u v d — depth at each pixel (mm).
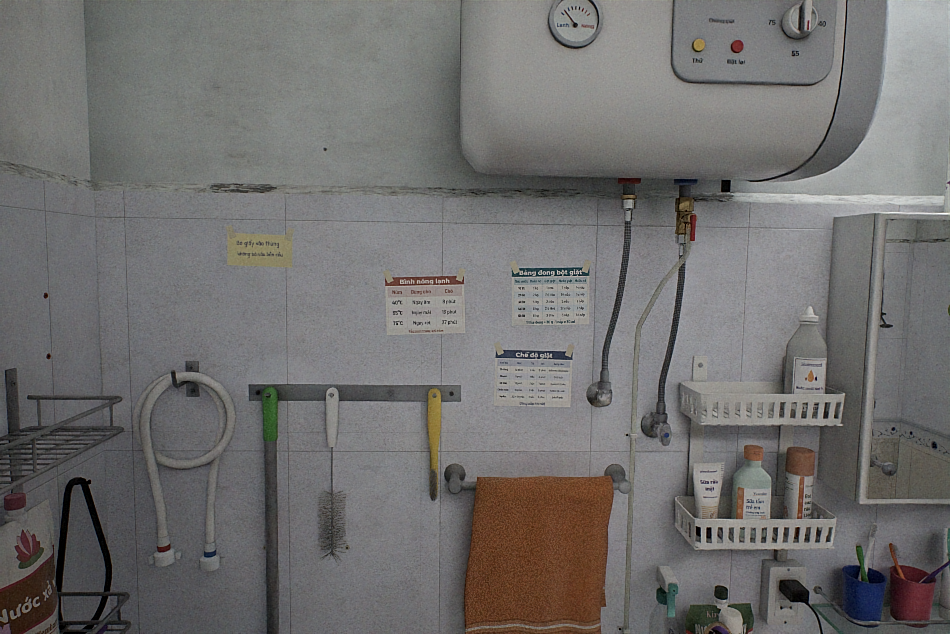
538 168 994
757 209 1228
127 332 1202
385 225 1203
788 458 1206
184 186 1187
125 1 1160
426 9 1182
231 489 1237
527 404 1244
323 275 1207
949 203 1176
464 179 1213
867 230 1132
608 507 1177
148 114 1179
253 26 1172
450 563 1268
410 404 1236
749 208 1227
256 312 1208
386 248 1207
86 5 1158
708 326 1245
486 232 1211
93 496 1185
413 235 1206
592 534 1178
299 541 1252
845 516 1292
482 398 1240
